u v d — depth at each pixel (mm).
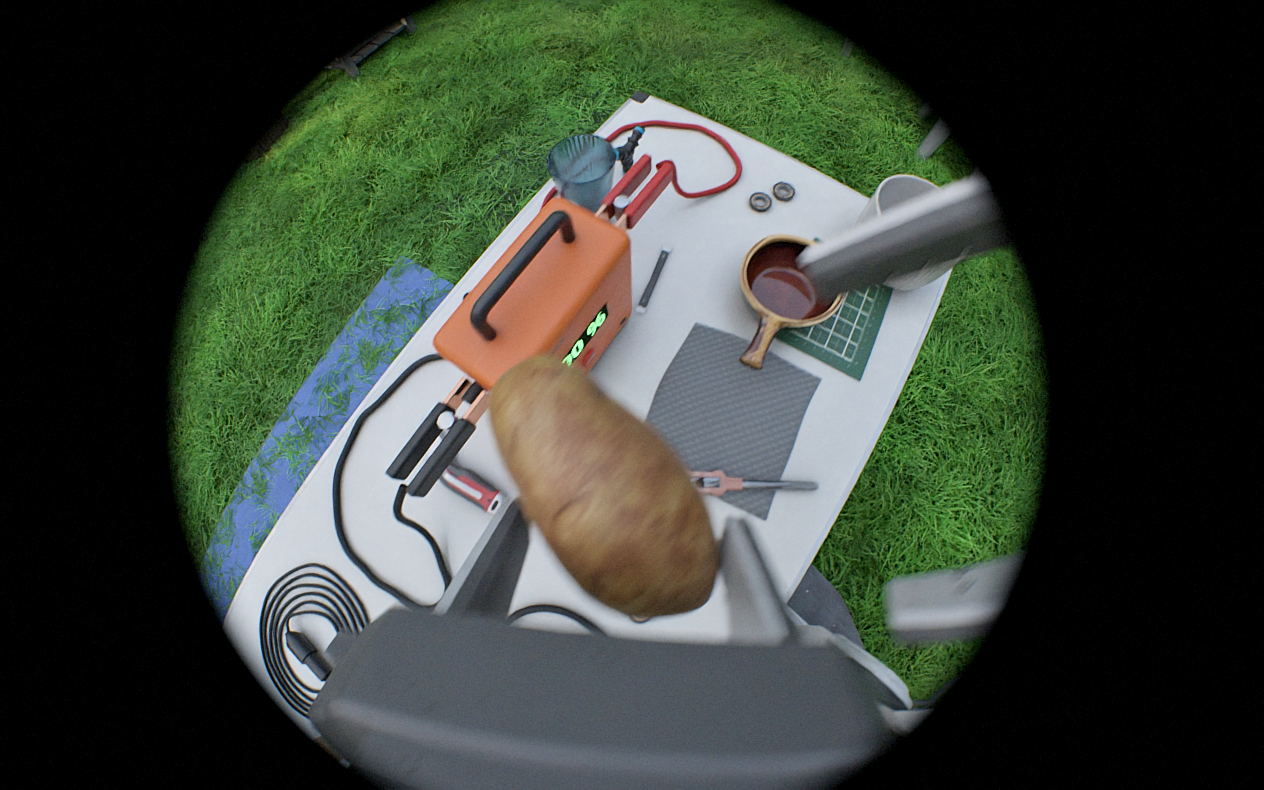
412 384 520
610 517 106
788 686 61
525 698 59
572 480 107
